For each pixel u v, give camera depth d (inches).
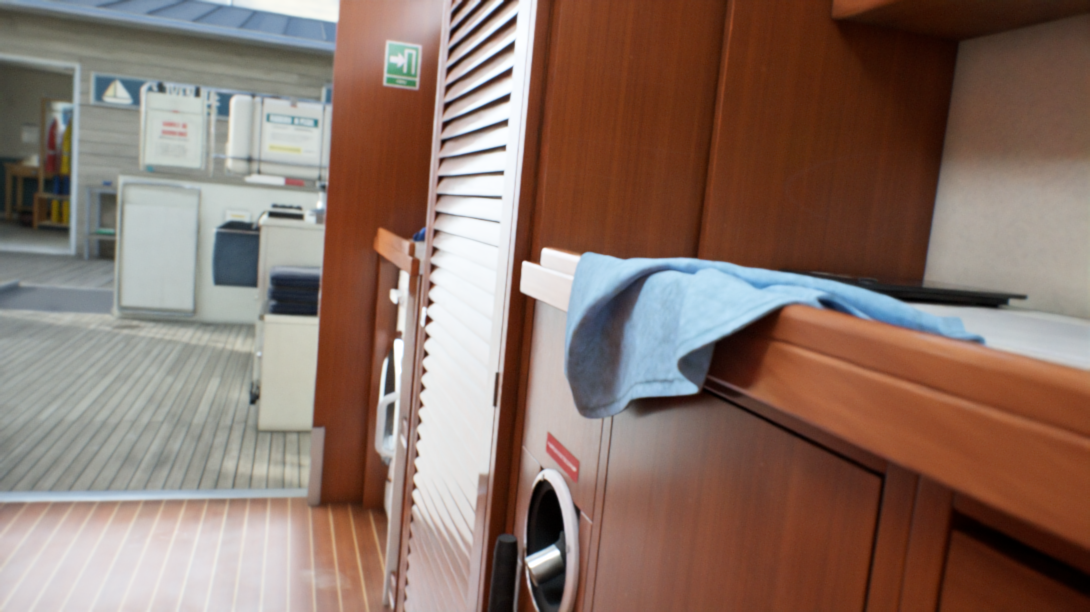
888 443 13.79
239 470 104.62
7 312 198.51
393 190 93.75
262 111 212.88
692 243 38.62
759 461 18.83
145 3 378.91
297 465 108.58
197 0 442.34
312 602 72.91
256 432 121.33
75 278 271.09
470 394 44.94
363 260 93.87
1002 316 28.92
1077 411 10.59
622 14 36.04
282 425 122.90
